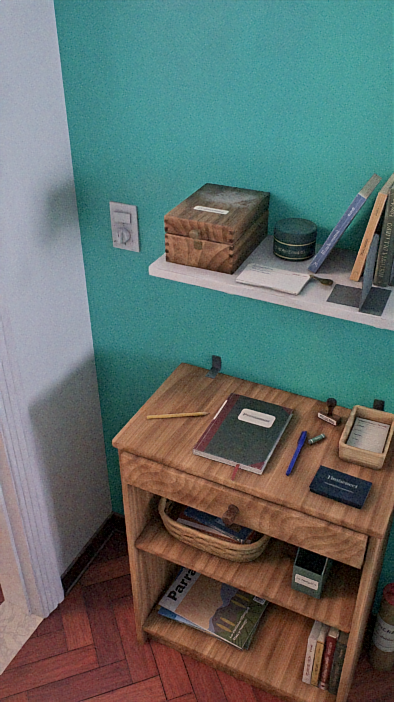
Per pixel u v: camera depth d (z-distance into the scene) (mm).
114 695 1805
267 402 1564
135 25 1338
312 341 1539
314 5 1172
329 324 1495
